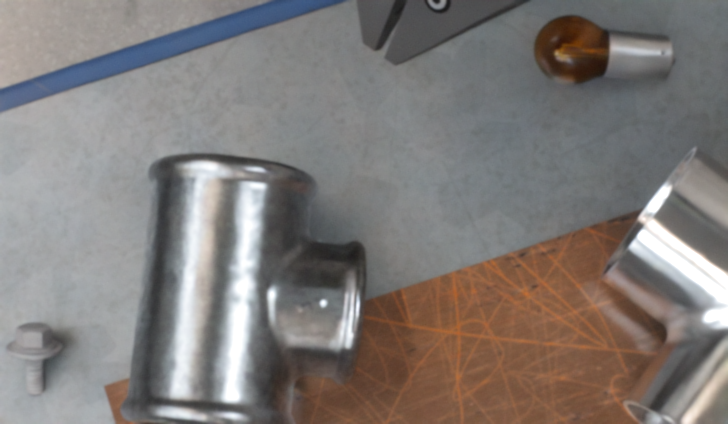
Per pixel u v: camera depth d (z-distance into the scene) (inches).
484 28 20.26
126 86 20.06
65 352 19.48
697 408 17.52
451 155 19.98
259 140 19.97
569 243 19.78
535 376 19.50
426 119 20.05
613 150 20.02
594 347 19.57
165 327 17.67
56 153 19.90
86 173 19.86
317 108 20.05
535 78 20.16
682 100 20.15
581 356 19.55
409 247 19.77
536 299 19.66
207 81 20.09
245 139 19.97
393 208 19.85
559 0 20.35
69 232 19.73
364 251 18.38
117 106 20.02
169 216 17.98
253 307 17.69
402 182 19.91
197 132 19.97
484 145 20.00
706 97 20.16
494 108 20.09
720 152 20.04
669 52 19.61
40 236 19.72
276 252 17.94
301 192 18.32
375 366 19.49
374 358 19.50
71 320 19.55
